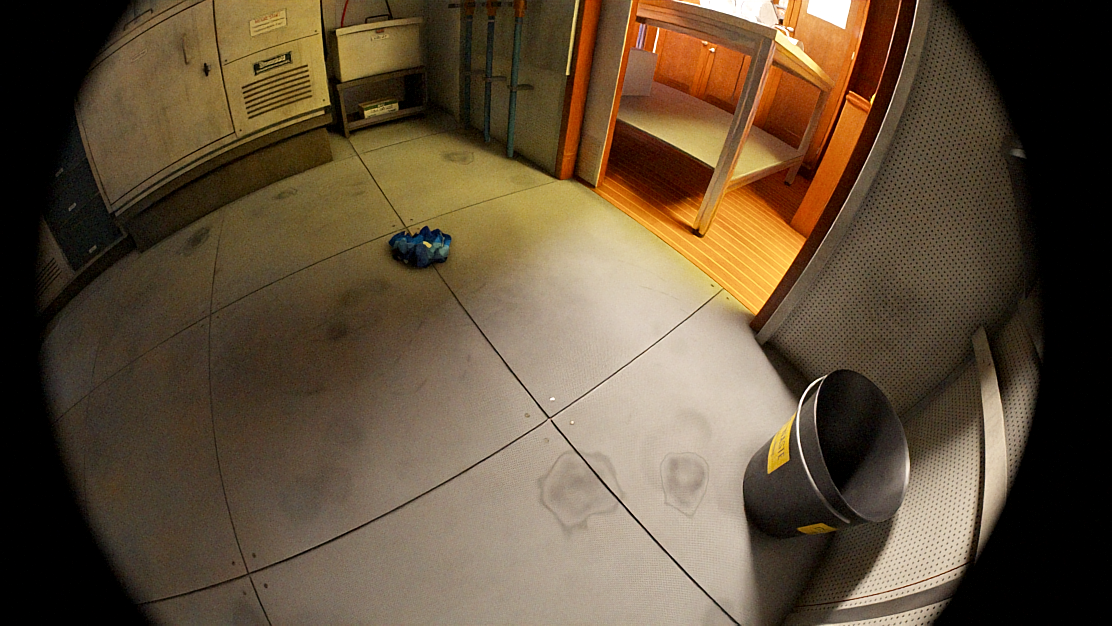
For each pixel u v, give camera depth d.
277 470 0.469
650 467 0.568
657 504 0.519
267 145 1.037
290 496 0.444
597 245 0.998
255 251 0.857
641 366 0.723
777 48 0.622
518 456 0.569
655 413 0.647
